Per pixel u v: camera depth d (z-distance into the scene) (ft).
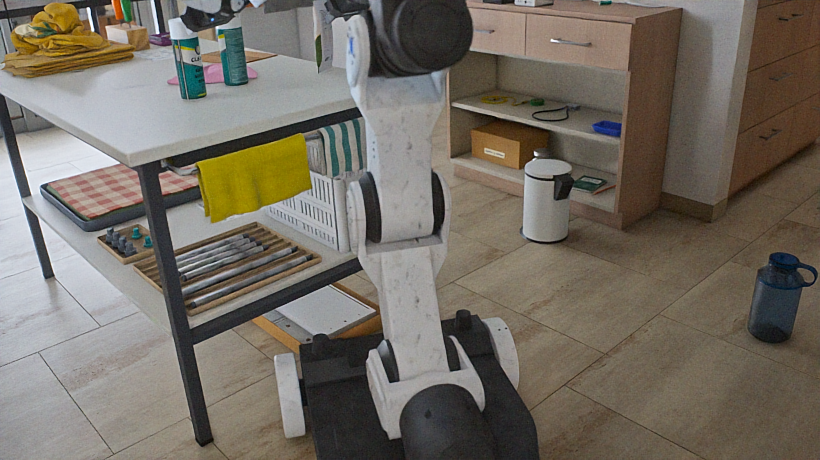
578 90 9.644
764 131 9.233
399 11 3.148
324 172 5.164
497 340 5.565
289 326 6.888
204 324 5.231
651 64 8.066
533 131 10.134
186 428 5.639
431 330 4.592
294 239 6.396
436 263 4.692
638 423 5.496
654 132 8.591
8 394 6.111
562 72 9.746
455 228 8.960
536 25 8.474
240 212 4.648
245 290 5.492
